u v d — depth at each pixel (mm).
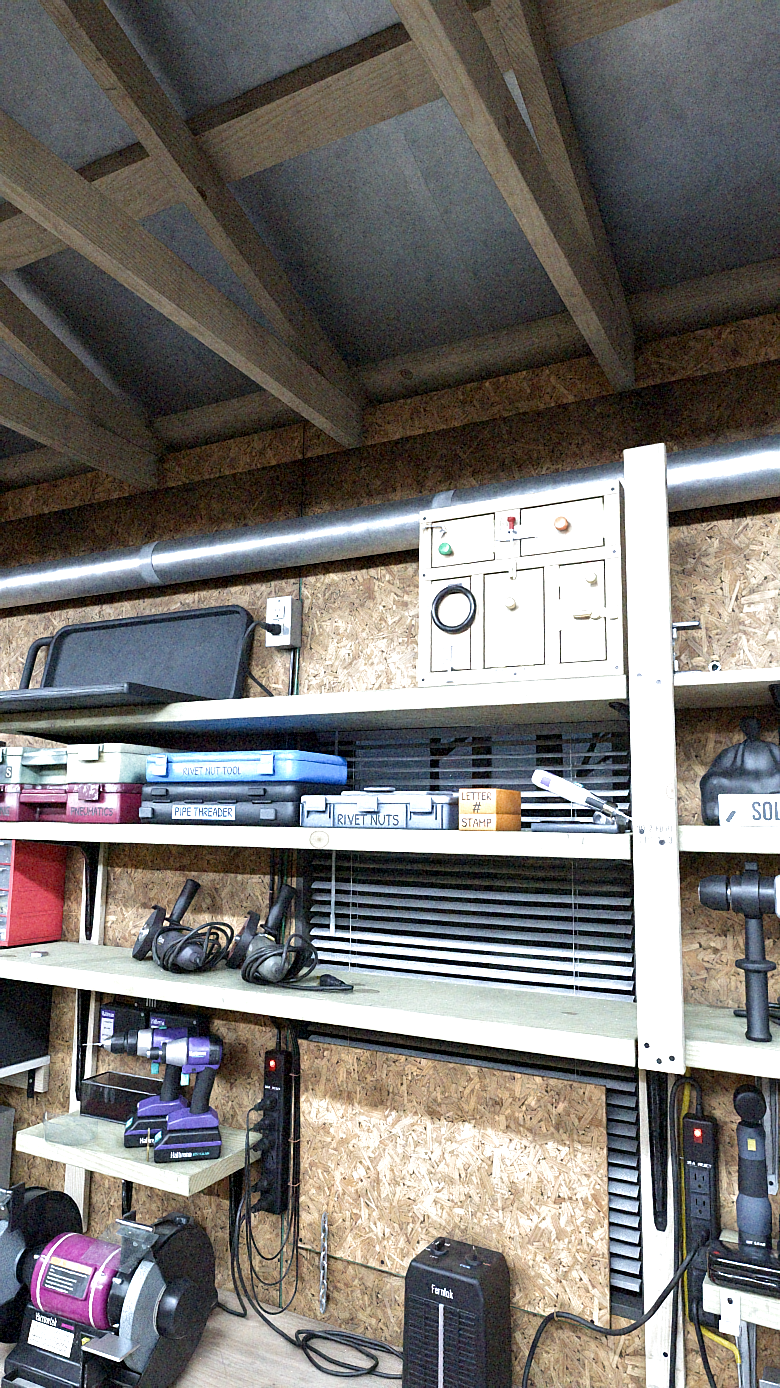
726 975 1535
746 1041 1281
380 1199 1768
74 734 2120
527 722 1720
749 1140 1385
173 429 2292
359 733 1967
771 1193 1459
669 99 1412
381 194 1642
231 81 1496
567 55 1378
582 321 1516
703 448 1562
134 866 2194
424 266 1769
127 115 1447
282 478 2132
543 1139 1634
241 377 2137
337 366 1955
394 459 1990
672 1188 1514
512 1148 1658
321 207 1686
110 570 2191
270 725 1848
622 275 1715
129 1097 1973
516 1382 1611
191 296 1524
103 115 1589
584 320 1513
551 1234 1605
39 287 1981
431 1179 1724
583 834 1378
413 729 1901
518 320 1852
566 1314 1546
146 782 1908
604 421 1769
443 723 1760
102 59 1370
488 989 1682
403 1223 1739
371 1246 1764
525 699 1450
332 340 1984
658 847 1322
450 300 1834
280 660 2066
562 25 1305
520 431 1852
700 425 1678
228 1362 1664
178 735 2104
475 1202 1678
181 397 2236
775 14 1284
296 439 2128
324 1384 1603
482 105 1063
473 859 1868
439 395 1956
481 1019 1425
